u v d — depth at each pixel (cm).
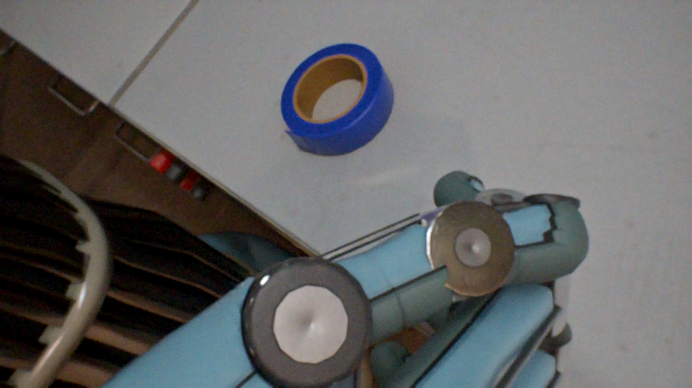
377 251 11.3
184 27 41.0
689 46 24.8
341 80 32.3
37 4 52.0
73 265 52.3
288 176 30.9
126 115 39.3
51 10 50.4
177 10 42.3
